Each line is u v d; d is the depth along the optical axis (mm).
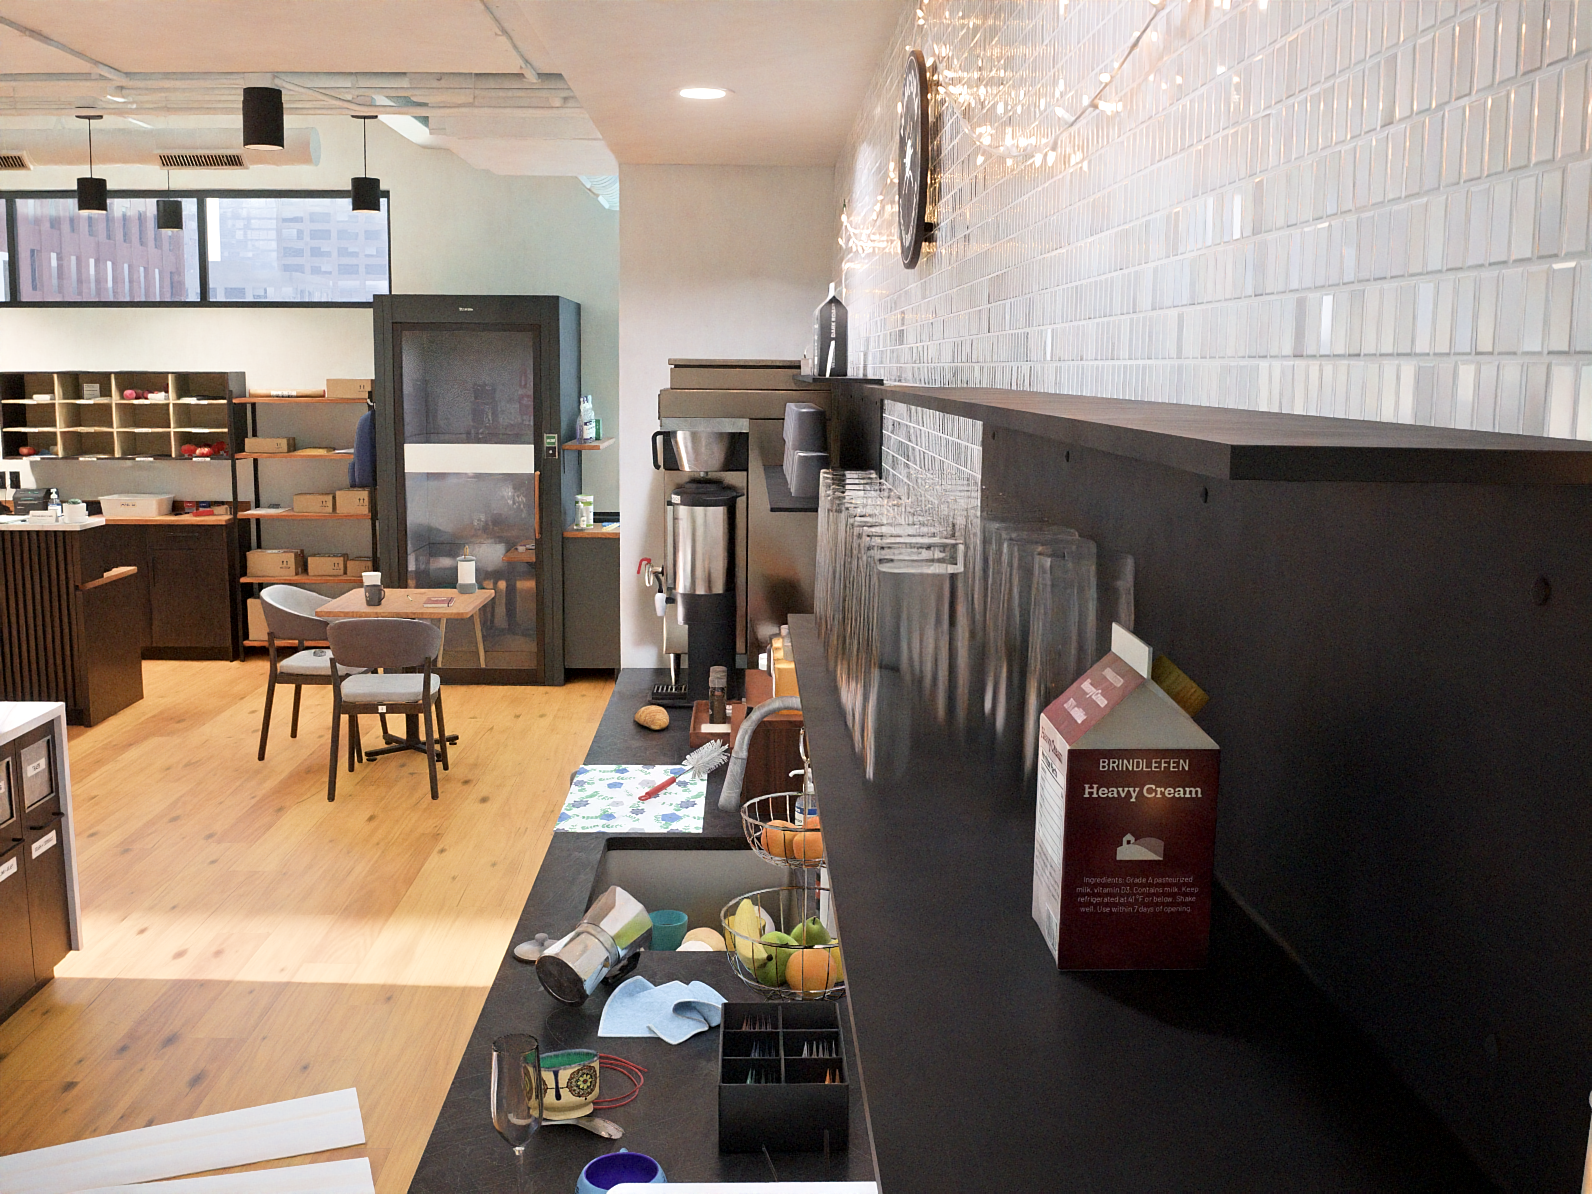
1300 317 712
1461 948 532
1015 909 761
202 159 7872
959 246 1875
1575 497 459
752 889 3152
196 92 5366
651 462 4780
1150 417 613
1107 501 1074
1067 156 1238
